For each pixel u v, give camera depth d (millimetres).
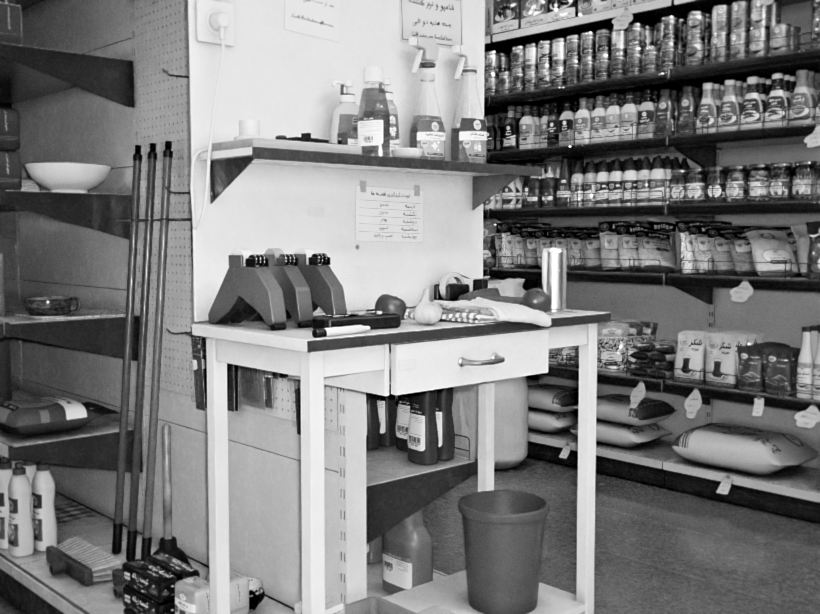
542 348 2060
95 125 3110
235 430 2574
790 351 3709
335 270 2156
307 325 1840
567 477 4260
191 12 1881
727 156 4156
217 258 1951
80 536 2994
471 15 2398
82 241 3232
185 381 2752
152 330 2885
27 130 3532
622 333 4303
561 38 4376
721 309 4214
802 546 3336
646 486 4112
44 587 2568
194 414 2734
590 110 4346
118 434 2925
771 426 4072
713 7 3806
